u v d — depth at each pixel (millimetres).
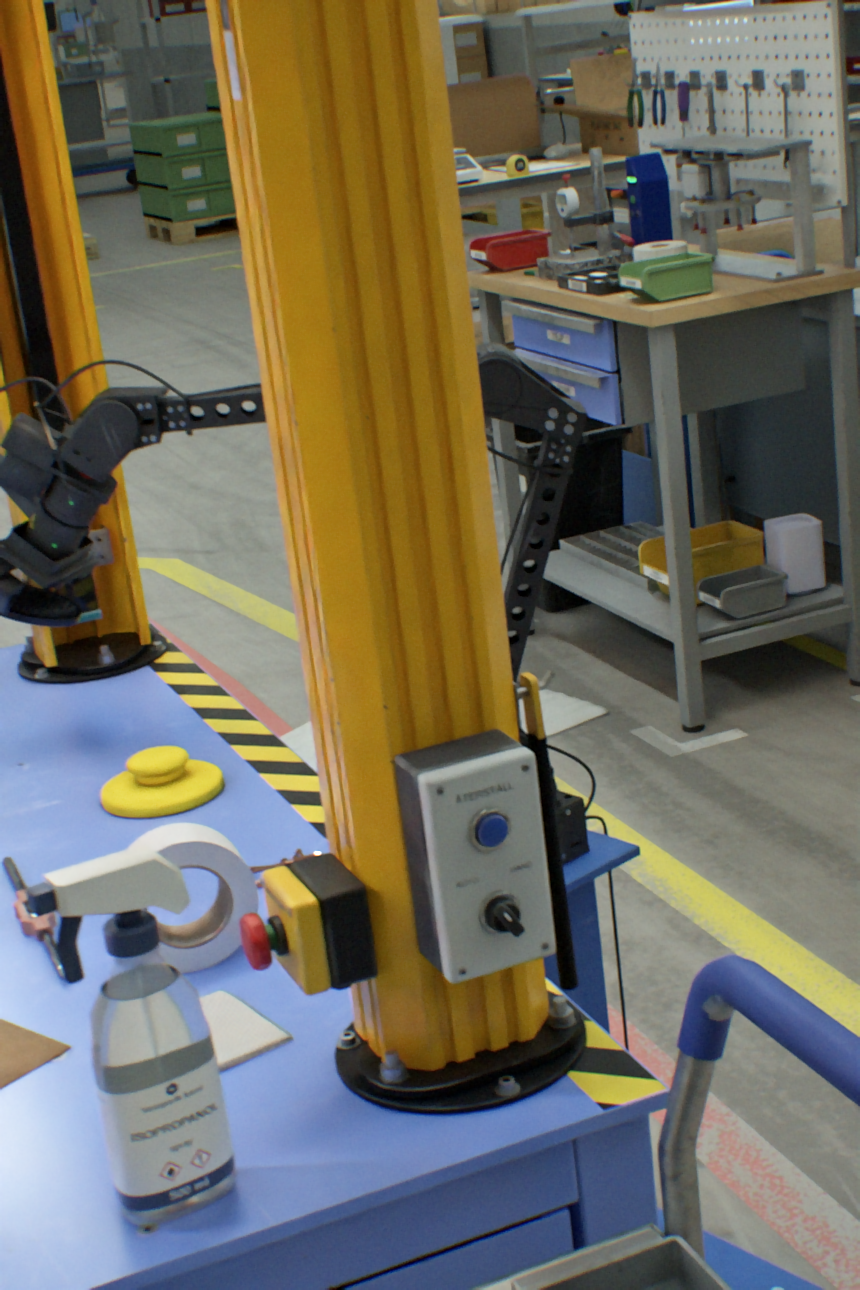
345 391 1289
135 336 10316
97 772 2134
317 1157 1383
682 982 3246
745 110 4291
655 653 4768
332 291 1269
